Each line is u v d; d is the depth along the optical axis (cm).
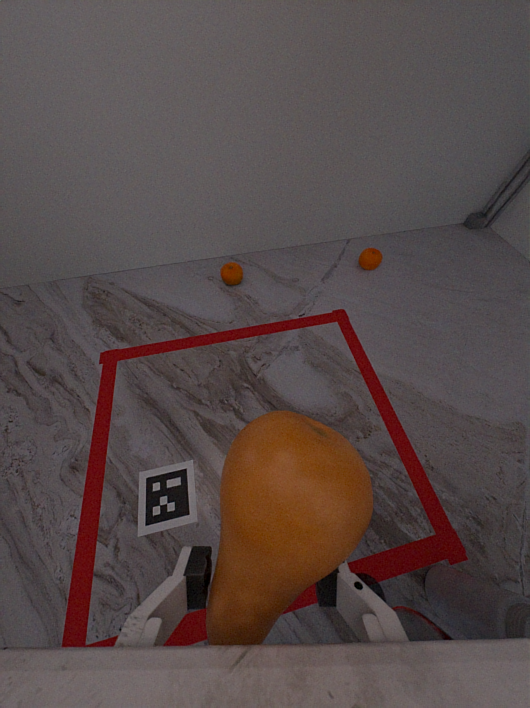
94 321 60.3
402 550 37.7
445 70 47.5
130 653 7.5
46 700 6.5
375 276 68.7
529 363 54.6
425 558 37.2
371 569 36.5
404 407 49.4
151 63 38.9
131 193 53.8
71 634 32.9
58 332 58.5
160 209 57.9
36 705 6.4
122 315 61.3
